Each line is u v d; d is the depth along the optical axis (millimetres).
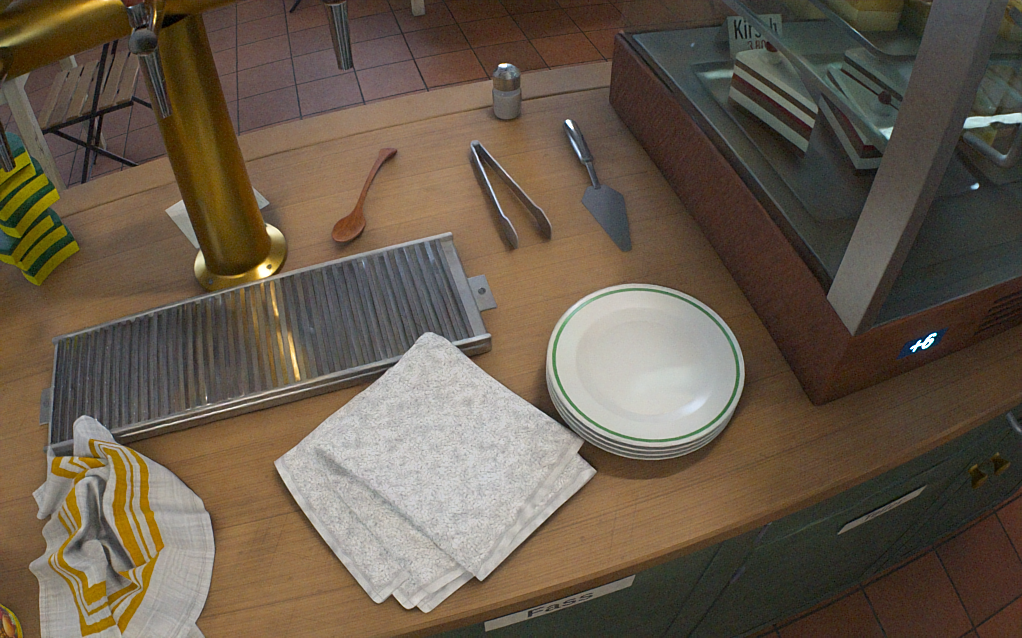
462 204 919
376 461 661
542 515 644
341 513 646
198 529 630
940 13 412
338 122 1036
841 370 677
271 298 805
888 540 1169
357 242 879
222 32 3100
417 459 664
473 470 657
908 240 540
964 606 1439
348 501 647
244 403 715
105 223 918
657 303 767
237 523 653
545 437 680
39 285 848
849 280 618
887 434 705
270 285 806
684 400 700
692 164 860
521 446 672
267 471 689
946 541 1552
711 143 808
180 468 688
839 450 696
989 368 754
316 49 2930
